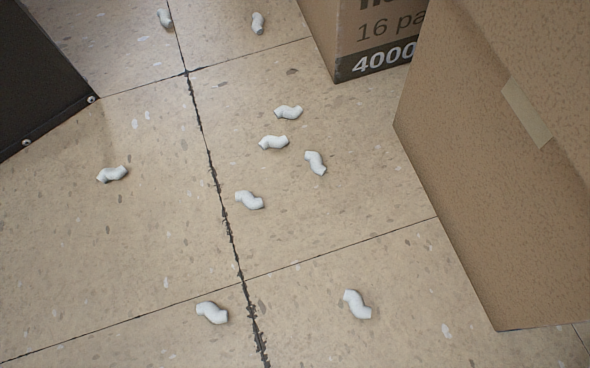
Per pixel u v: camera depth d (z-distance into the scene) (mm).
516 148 281
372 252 451
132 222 481
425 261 443
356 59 506
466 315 419
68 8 629
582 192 234
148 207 488
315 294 436
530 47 202
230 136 520
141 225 479
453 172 386
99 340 430
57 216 490
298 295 437
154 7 619
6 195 505
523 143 272
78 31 608
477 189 352
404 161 492
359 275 442
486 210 348
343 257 450
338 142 508
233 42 583
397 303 428
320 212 473
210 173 501
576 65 179
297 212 474
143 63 576
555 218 265
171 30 598
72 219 487
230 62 568
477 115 315
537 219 283
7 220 491
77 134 535
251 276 448
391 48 508
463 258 428
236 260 456
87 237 477
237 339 422
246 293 441
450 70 332
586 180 194
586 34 169
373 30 467
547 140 248
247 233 467
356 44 480
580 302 267
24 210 495
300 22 590
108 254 467
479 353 405
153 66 573
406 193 476
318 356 412
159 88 557
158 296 445
